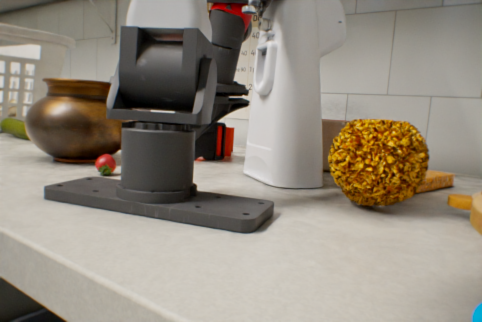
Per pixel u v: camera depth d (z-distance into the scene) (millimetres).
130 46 323
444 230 326
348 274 225
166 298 185
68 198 337
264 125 492
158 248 248
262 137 496
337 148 381
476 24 629
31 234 258
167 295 188
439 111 672
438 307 192
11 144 717
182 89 323
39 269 238
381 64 722
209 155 656
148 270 214
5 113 907
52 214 305
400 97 707
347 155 367
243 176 526
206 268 222
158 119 319
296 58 448
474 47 633
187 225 299
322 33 469
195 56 317
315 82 459
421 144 357
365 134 356
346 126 386
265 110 492
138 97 335
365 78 741
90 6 1226
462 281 224
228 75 608
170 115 317
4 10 1529
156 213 309
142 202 313
